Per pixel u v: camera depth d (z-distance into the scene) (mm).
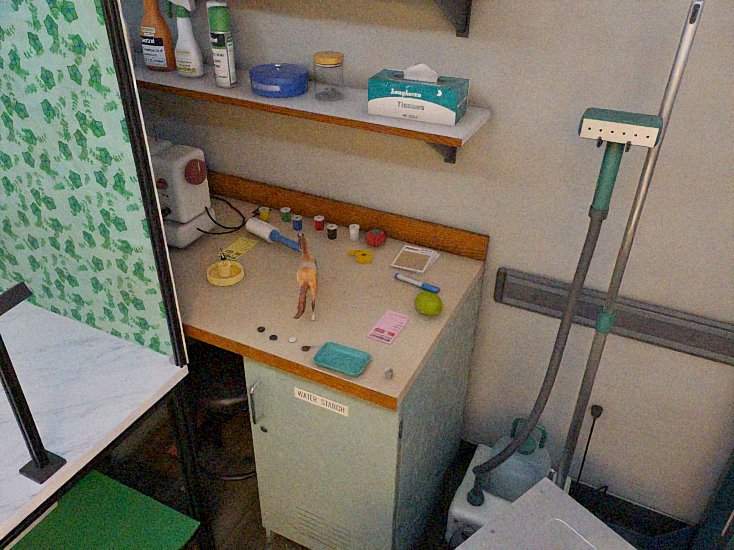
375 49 1654
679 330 1634
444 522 2052
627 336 1709
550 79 1492
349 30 1661
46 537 1739
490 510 1831
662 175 1485
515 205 1690
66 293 1601
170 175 1719
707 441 1781
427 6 1539
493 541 1044
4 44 1248
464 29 1513
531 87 1521
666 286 1613
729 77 1333
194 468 1692
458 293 1659
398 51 1628
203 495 1756
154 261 1370
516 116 1571
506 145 1619
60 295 1619
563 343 1407
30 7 1166
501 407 2066
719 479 1753
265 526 1902
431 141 1442
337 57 1576
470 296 1742
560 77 1480
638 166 1499
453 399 1900
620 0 1352
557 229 1669
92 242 1441
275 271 1739
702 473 1841
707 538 1823
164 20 1787
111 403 1392
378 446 1475
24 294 1089
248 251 1830
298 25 1721
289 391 1527
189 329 1530
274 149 1968
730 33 1296
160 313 1455
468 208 1759
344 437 1517
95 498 1844
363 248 1855
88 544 1721
